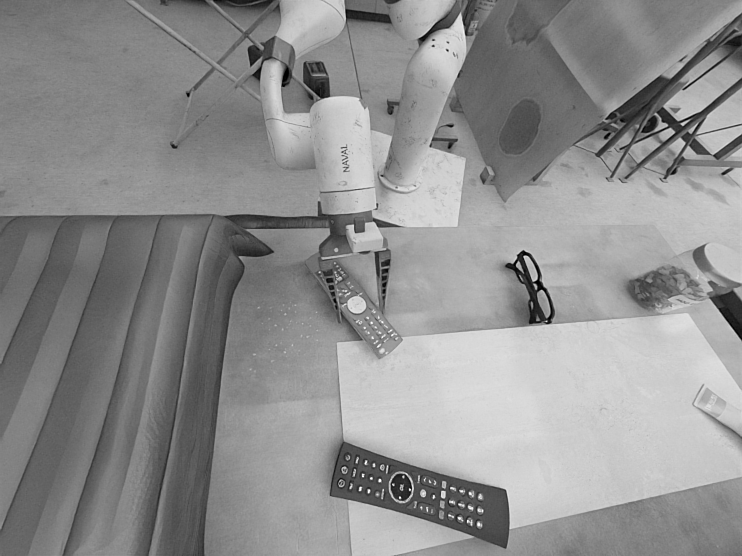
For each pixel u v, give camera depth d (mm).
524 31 1672
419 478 339
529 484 372
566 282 546
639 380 465
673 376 478
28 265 271
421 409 398
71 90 1828
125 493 201
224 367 391
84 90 1845
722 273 430
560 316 507
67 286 267
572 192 2032
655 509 380
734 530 381
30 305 255
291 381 394
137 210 1467
